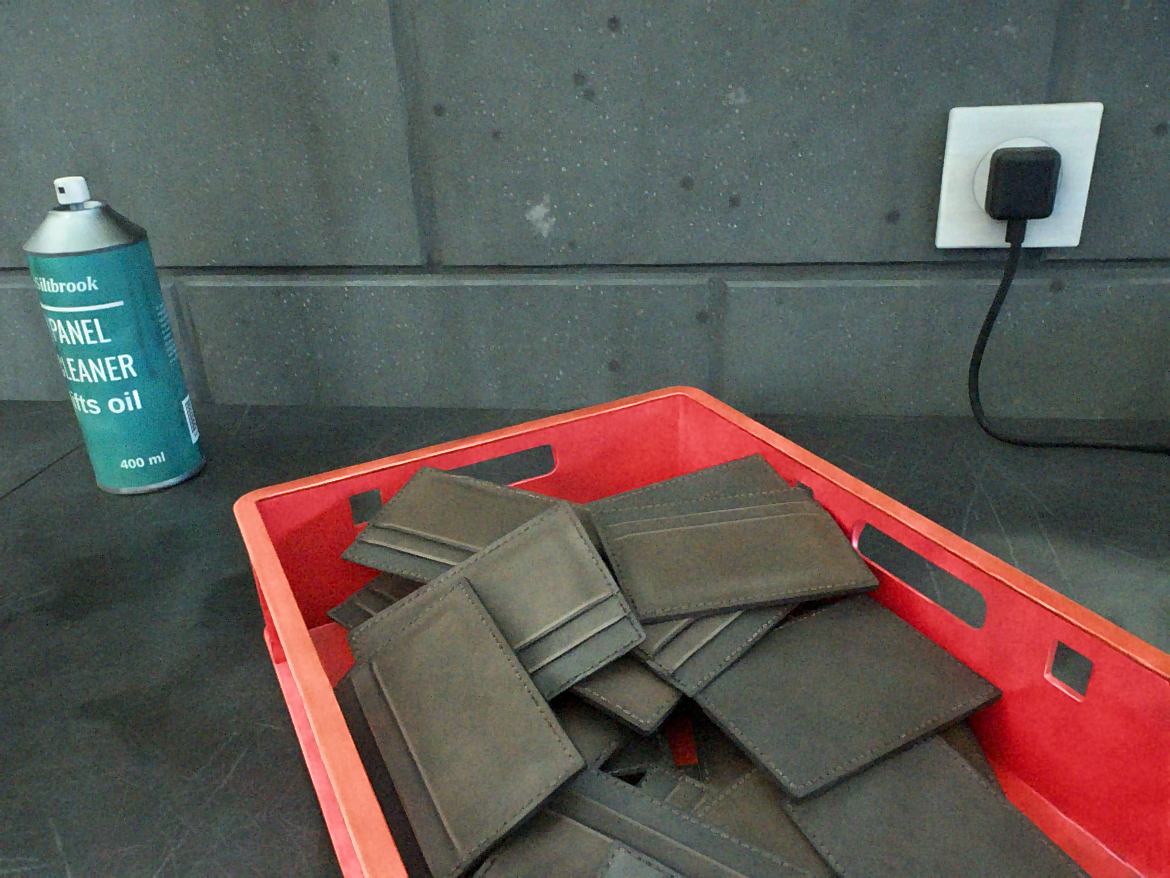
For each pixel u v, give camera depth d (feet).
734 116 1.950
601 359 2.228
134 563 1.737
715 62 1.911
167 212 2.242
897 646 1.213
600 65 1.948
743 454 1.554
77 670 1.459
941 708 1.115
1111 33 1.786
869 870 0.932
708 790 1.058
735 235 2.054
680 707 1.262
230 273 2.297
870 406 2.173
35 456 2.190
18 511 1.946
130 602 1.621
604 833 0.957
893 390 2.148
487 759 1.002
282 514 1.423
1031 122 1.831
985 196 1.901
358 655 1.217
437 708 1.079
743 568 1.247
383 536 1.338
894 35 1.841
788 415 2.186
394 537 1.336
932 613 1.233
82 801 1.215
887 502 1.294
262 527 1.318
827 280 2.074
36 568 1.739
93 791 1.229
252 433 2.247
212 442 2.211
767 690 1.122
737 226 2.045
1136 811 1.018
